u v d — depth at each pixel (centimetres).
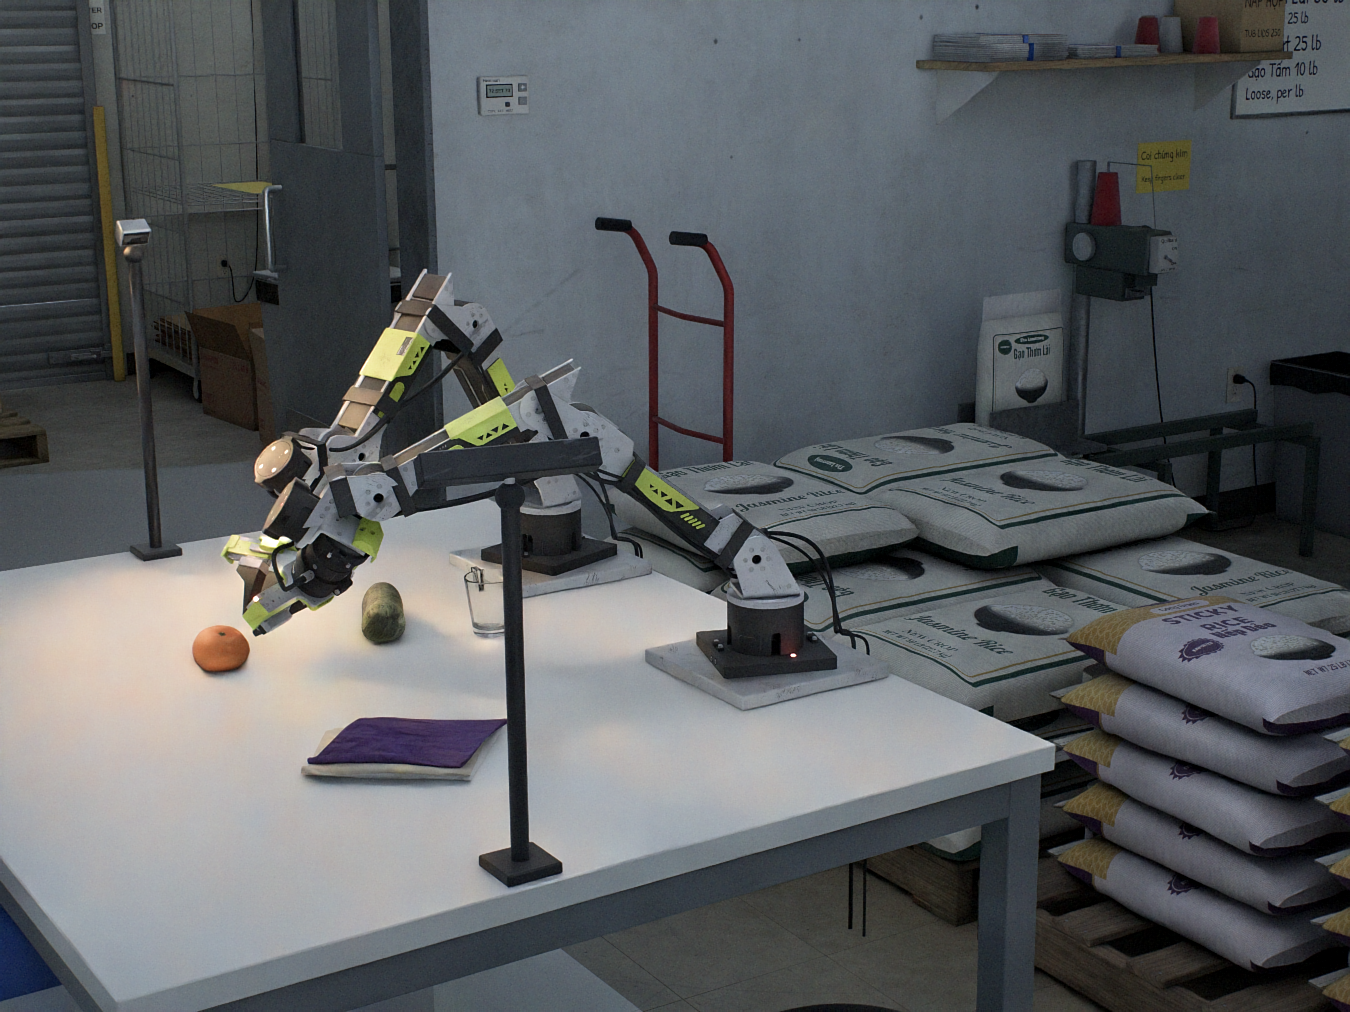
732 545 244.6
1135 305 628.3
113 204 911.8
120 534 358.4
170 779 220.0
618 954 374.6
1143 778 350.4
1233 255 646.2
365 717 237.2
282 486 259.9
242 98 932.7
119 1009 172.6
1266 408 668.7
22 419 776.7
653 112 524.8
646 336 537.6
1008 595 416.8
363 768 217.6
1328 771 329.2
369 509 234.0
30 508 376.6
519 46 501.2
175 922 186.6
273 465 259.2
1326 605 416.0
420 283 274.5
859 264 569.5
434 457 183.4
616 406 537.1
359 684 249.1
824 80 550.6
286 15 544.5
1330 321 676.3
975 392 601.6
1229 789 336.8
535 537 291.6
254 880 195.1
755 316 554.6
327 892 192.4
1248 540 645.6
